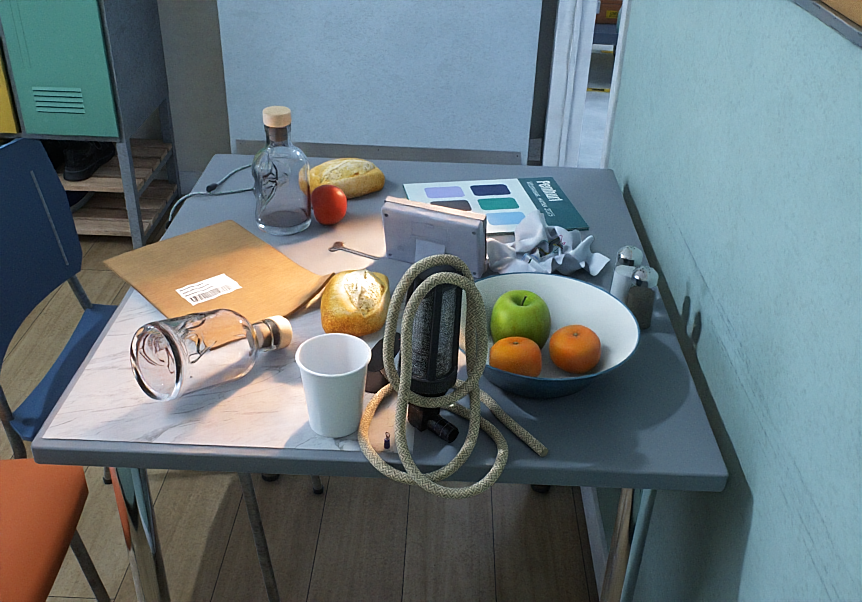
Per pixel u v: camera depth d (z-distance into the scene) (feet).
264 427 3.137
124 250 9.209
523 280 3.748
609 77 14.960
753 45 3.227
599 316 3.616
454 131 9.487
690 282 3.914
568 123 9.439
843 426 2.400
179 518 5.984
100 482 6.258
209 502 6.121
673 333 3.752
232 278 4.009
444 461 3.017
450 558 5.752
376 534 5.912
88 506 6.055
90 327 5.261
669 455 3.078
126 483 3.320
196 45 9.541
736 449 3.236
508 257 4.092
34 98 8.248
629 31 5.453
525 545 5.867
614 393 3.376
